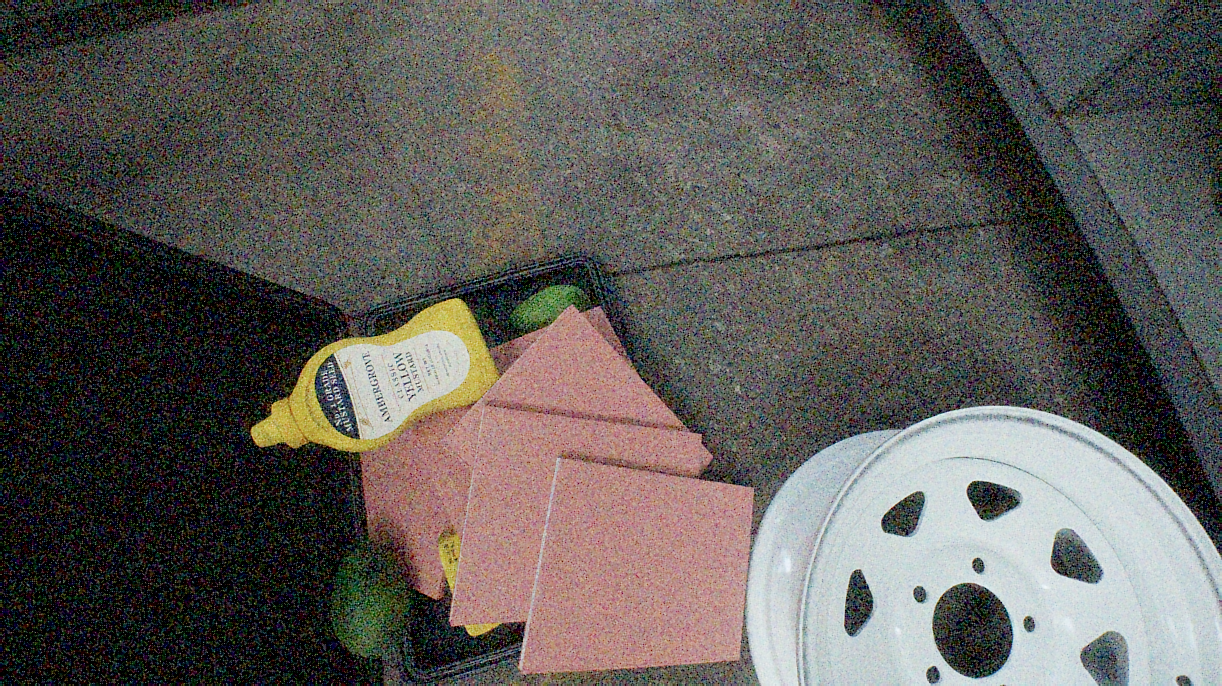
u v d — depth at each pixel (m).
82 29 0.766
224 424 0.397
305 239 0.627
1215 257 0.418
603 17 0.765
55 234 0.314
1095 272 0.611
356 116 0.697
